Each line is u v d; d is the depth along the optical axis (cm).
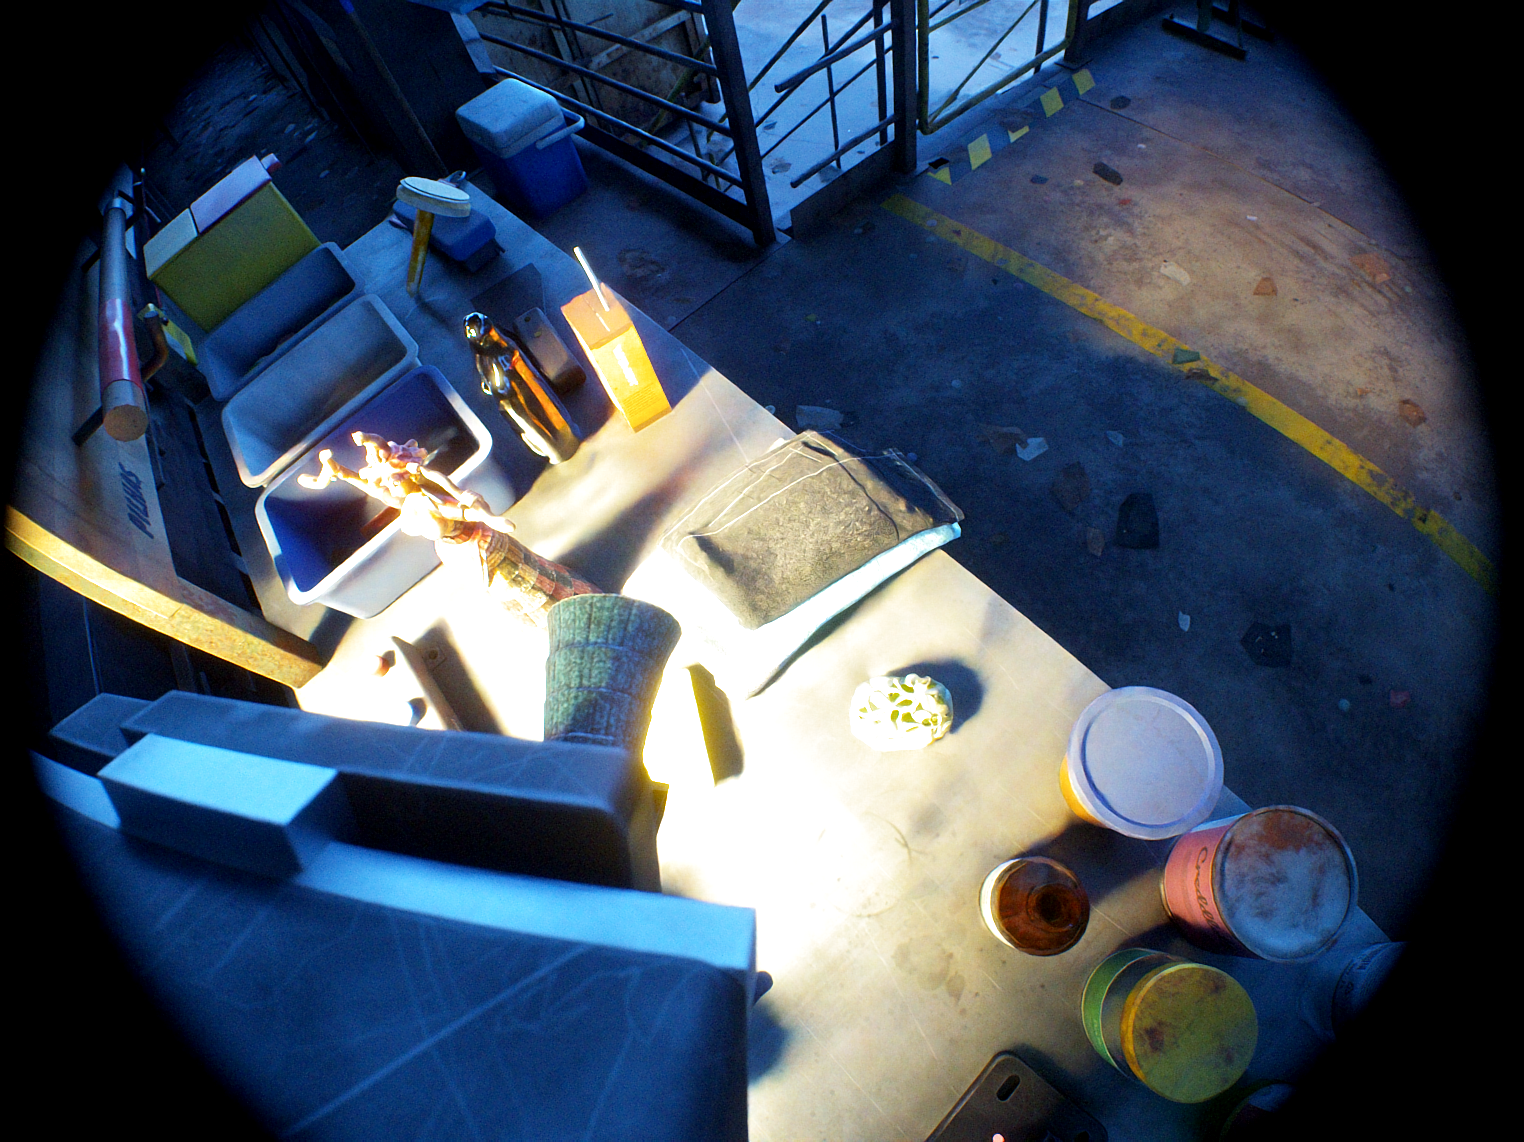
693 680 46.4
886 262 182.7
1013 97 210.1
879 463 49.0
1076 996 33.8
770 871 39.9
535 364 64.0
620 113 580.6
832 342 172.7
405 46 203.9
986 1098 31.6
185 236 61.6
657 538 52.3
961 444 151.5
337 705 46.9
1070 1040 32.9
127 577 33.7
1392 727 107.2
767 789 42.1
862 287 179.9
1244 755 111.5
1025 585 133.8
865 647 45.2
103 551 32.7
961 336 165.9
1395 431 132.4
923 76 176.4
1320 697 112.8
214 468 67.5
